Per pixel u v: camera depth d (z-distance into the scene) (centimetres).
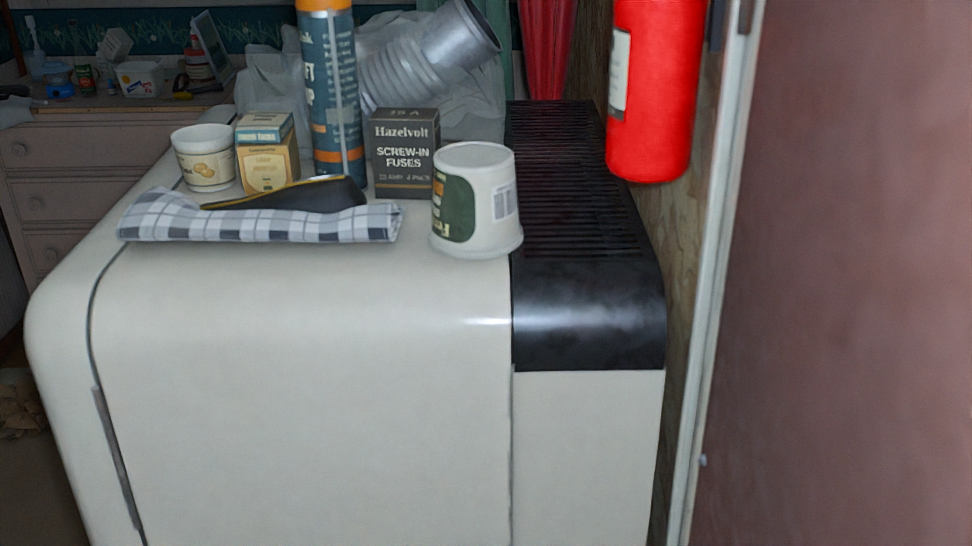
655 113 76.7
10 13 330.0
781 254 59.9
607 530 98.3
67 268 88.7
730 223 73.6
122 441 89.9
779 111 59.8
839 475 50.5
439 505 95.0
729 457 73.7
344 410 88.3
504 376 86.4
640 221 97.5
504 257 89.4
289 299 85.1
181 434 89.6
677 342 95.3
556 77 152.6
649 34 73.5
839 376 50.2
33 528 245.7
